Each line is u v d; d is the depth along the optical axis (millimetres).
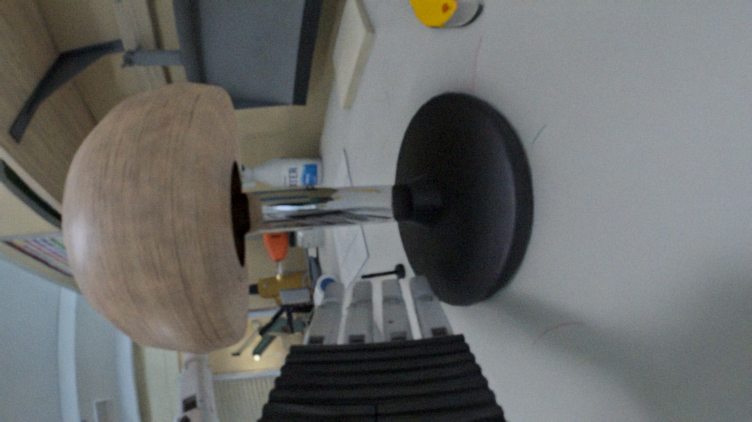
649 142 76
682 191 65
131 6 279
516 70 135
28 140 234
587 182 105
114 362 2619
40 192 282
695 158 59
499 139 138
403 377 85
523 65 129
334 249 647
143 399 2912
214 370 3695
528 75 128
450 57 189
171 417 2948
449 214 177
